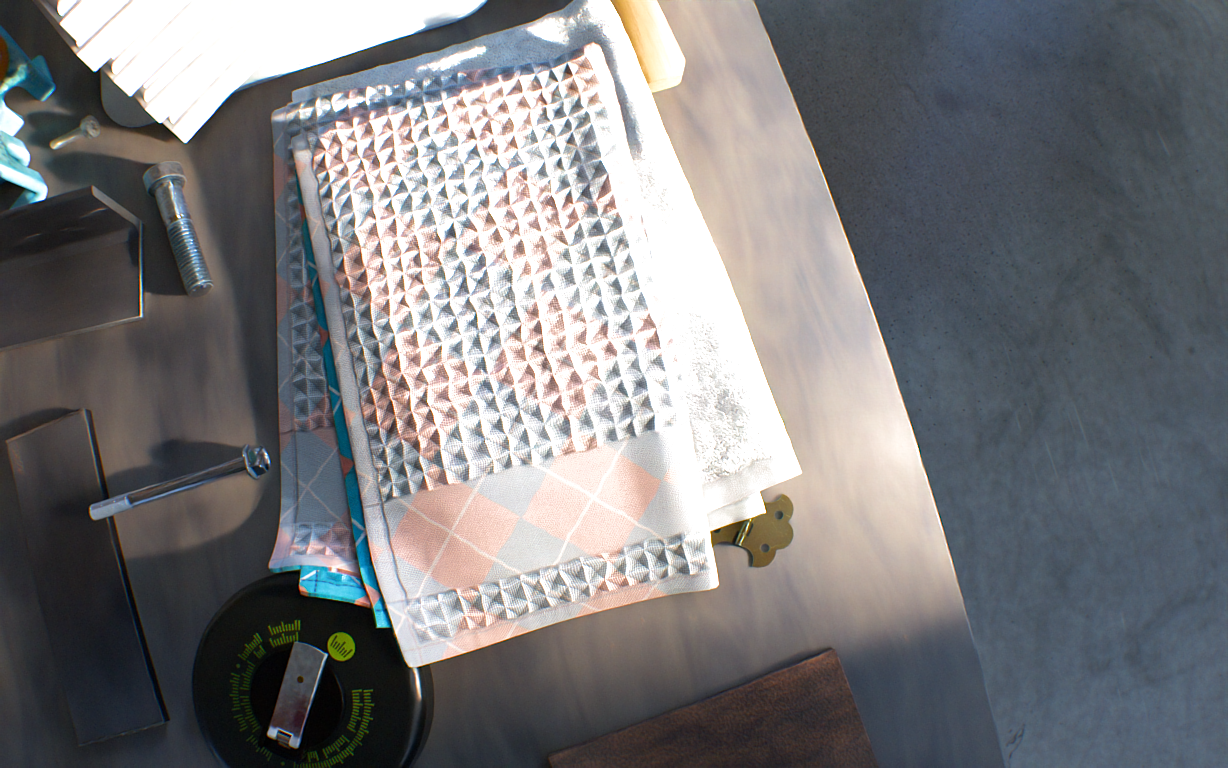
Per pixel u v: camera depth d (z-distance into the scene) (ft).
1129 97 4.520
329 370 1.248
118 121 1.384
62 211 1.211
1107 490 4.093
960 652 1.181
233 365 1.298
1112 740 3.841
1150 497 4.076
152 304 1.323
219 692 1.121
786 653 1.191
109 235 1.321
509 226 1.241
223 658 1.130
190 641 1.216
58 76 1.422
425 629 1.146
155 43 1.171
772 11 4.669
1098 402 4.183
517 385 1.196
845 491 1.233
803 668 1.166
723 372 1.202
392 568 1.162
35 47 1.440
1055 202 4.402
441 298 1.223
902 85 4.558
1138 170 4.429
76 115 1.402
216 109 1.375
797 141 1.340
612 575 1.184
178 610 1.226
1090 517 4.071
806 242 1.307
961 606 1.194
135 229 1.322
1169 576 3.991
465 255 1.235
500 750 1.176
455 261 1.233
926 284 4.333
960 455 4.158
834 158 4.481
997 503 4.105
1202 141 4.457
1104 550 4.034
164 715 1.182
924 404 4.214
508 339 1.209
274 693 1.104
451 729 1.184
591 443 1.178
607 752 1.152
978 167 4.452
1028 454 4.146
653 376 1.187
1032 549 4.053
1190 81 4.537
